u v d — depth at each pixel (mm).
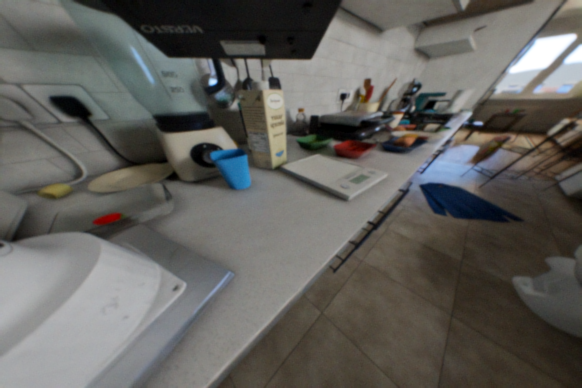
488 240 1079
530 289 791
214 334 126
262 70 526
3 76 261
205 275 154
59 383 85
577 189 1414
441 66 1401
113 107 359
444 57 1361
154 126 427
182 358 115
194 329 129
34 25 254
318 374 577
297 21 93
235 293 152
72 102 303
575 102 3220
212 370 109
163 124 287
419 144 547
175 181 363
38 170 342
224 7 82
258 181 354
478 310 735
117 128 383
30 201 303
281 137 364
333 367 591
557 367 579
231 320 134
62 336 80
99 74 321
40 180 352
